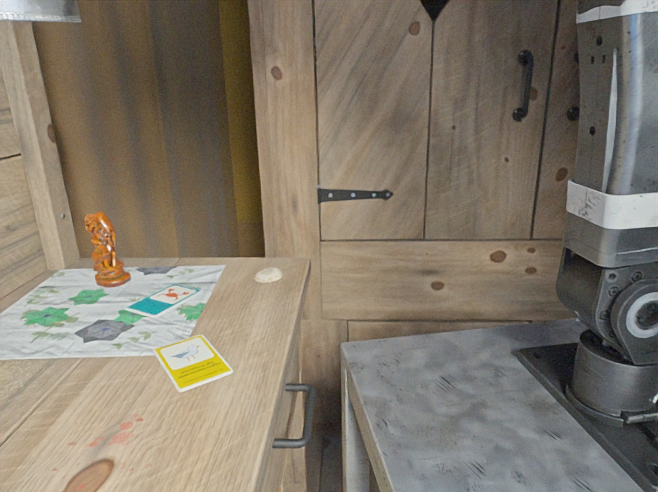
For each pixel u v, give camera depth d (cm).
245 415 40.6
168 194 139.9
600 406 40.0
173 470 35.0
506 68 105.5
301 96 109.4
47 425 39.9
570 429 40.5
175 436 38.3
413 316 126.3
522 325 57.5
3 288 64.1
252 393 43.4
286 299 61.8
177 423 39.8
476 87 107.1
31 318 58.0
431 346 53.5
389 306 125.7
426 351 52.5
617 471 36.2
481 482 35.5
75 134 92.1
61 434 38.9
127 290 65.2
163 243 139.5
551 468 36.6
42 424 40.1
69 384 45.3
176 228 146.4
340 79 108.1
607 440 37.9
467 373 48.5
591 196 35.3
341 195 116.6
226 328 54.9
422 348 53.1
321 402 136.7
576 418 41.4
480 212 116.5
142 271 71.6
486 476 36.0
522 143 110.6
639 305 34.8
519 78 106.1
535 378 47.4
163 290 64.3
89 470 35.2
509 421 41.6
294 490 85.1
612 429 39.0
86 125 96.0
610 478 35.6
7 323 56.9
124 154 114.3
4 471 35.3
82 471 35.1
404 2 102.3
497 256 119.6
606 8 31.0
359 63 106.7
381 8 102.9
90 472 35.0
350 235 120.1
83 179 94.7
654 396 39.1
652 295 34.6
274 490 53.4
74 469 35.3
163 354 49.1
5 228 64.5
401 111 109.7
